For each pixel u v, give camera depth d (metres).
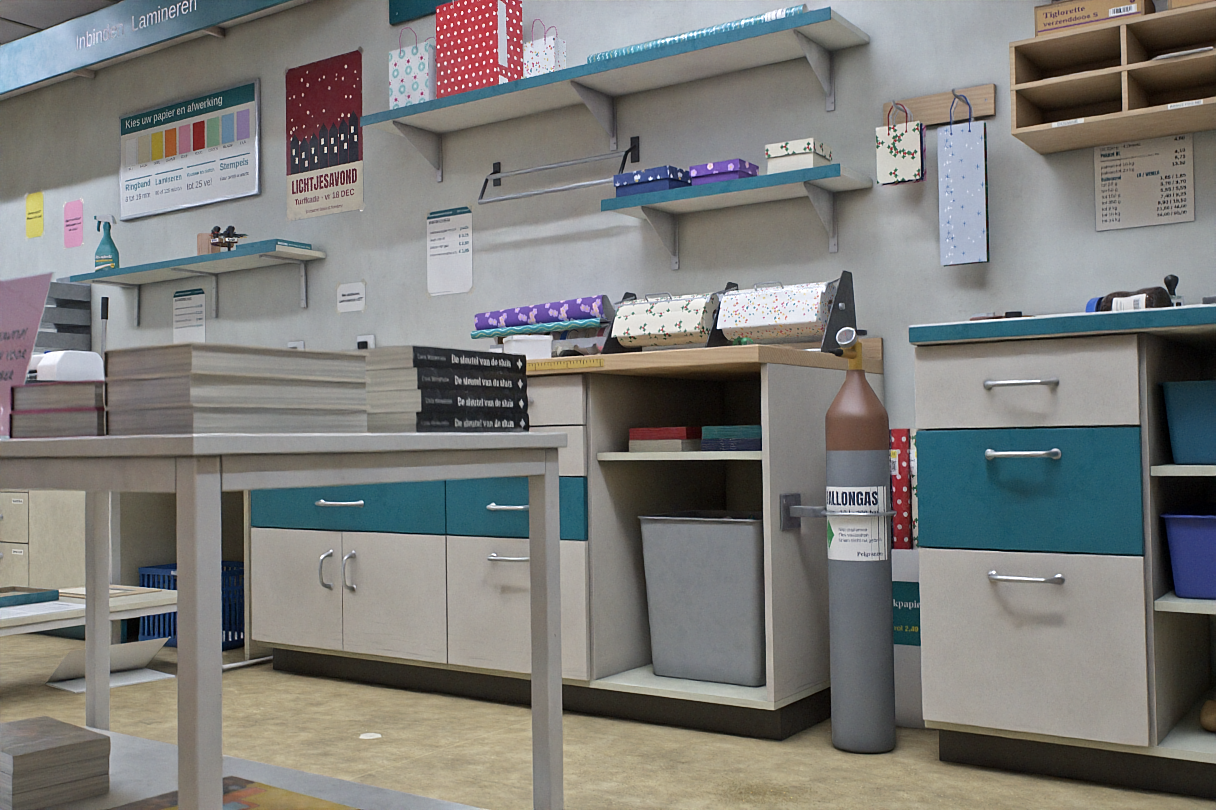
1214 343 2.610
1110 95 2.905
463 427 1.473
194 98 4.986
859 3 3.347
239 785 1.641
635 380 3.162
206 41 4.972
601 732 2.847
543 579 1.558
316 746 2.758
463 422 1.474
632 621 3.117
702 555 2.924
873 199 3.316
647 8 3.745
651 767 2.535
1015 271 3.095
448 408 1.444
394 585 3.334
